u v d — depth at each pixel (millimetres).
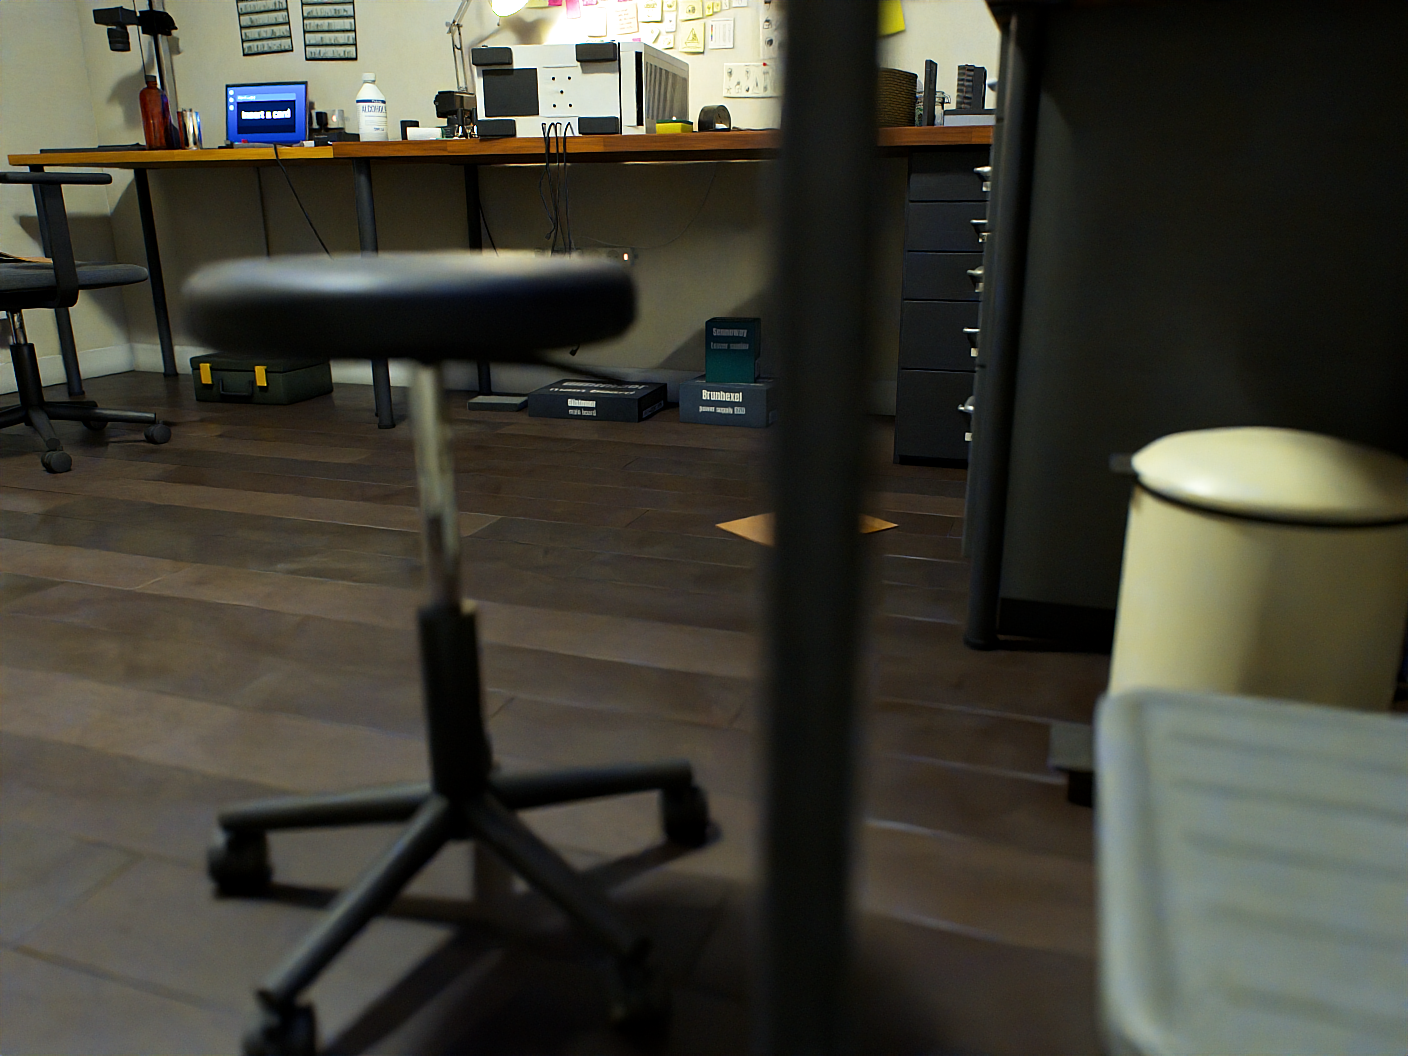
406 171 3395
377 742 1234
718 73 2990
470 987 848
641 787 1007
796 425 351
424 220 3423
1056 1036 795
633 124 2486
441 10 3206
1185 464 956
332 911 801
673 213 3145
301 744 1230
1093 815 1080
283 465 2534
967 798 1112
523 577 1771
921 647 1488
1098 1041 790
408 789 928
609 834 1052
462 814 902
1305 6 1199
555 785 959
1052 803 1102
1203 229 1294
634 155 2662
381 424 2934
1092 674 1401
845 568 364
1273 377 1314
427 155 2626
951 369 2397
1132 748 711
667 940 901
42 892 968
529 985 850
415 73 3291
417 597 1685
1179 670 974
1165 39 1252
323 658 1461
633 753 1206
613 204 3199
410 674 1411
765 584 379
